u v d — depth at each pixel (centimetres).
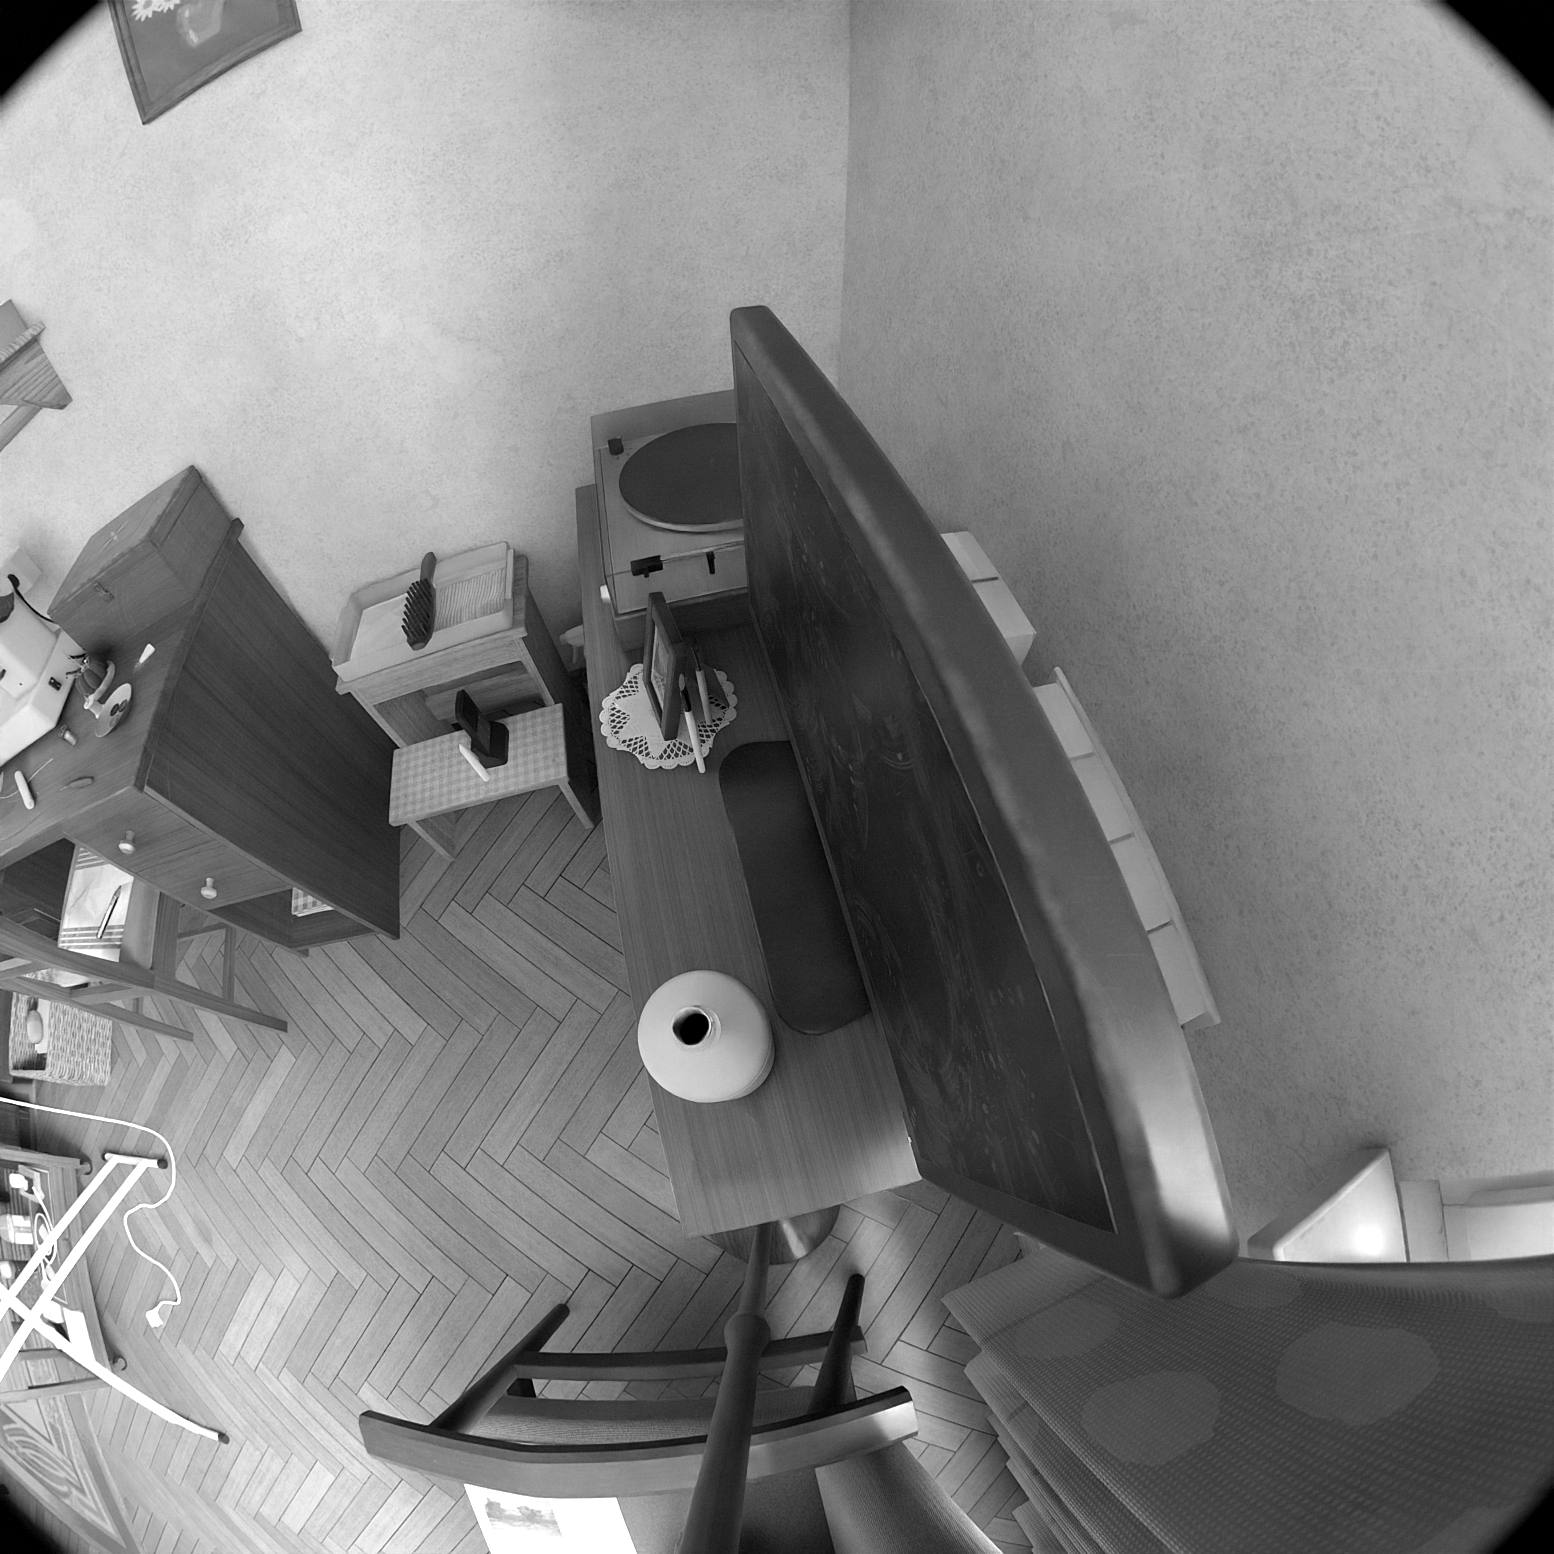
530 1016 108.7
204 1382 58.7
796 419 30.1
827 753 44.3
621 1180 94.9
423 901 119.1
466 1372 74.4
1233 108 12.4
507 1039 106.4
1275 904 33.0
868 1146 50.7
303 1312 75.2
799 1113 52.3
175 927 79.0
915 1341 79.7
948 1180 34.2
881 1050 54.8
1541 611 11.1
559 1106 100.9
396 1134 96.5
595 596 81.9
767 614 56.6
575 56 34.4
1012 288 40.5
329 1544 42.3
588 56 34.9
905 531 24.3
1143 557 39.3
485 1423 44.6
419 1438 31.9
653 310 72.0
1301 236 14.7
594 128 44.6
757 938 58.7
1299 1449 5.0
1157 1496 6.4
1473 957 17.0
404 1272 83.3
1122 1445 9.0
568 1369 56.1
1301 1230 20.4
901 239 53.3
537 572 111.0
